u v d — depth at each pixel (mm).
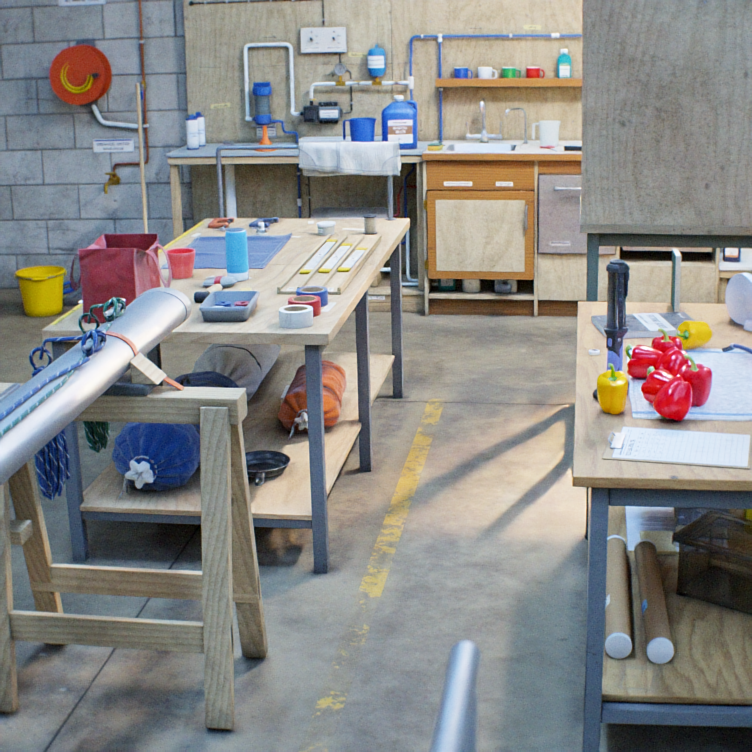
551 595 4189
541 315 7541
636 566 3768
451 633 3962
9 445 2694
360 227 5793
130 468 4458
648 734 3397
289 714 3535
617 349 3411
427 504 4929
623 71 5043
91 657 3843
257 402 5467
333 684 3685
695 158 5099
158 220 8260
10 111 8186
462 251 7435
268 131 7944
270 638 3951
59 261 8419
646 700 3146
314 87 7842
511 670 3741
